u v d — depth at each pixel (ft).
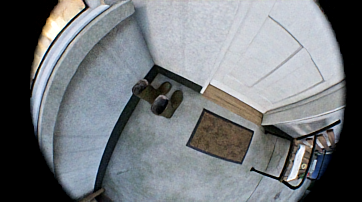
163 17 1.056
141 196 1.547
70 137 0.616
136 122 2.559
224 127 2.590
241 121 2.689
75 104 0.753
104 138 1.642
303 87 0.987
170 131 2.534
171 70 2.560
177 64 2.121
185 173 2.070
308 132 1.030
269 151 2.227
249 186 1.734
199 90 2.798
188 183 1.931
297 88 1.145
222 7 0.638
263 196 1.335
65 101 0.546
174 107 2.537
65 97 0.541
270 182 1.618
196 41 1.256
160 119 2.645
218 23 0.837
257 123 2.643
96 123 1.317
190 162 2.214
